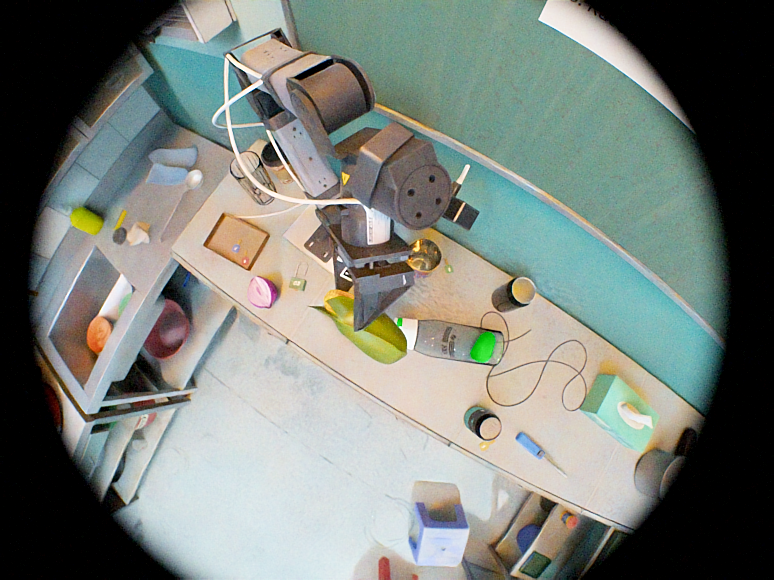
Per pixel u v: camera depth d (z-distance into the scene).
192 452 1.500
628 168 0.275
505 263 0.690
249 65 0.295
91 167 0.828
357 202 0.287
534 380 0.645
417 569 1.351
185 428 1.533
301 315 0.680
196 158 1.007
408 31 0.288
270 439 1.534
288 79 0.226
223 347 1.650
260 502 1.444
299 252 0.714
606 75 0.205
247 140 0.893
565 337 0.668
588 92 0.234
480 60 0.278
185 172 0.978
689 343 0.447
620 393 0.567
